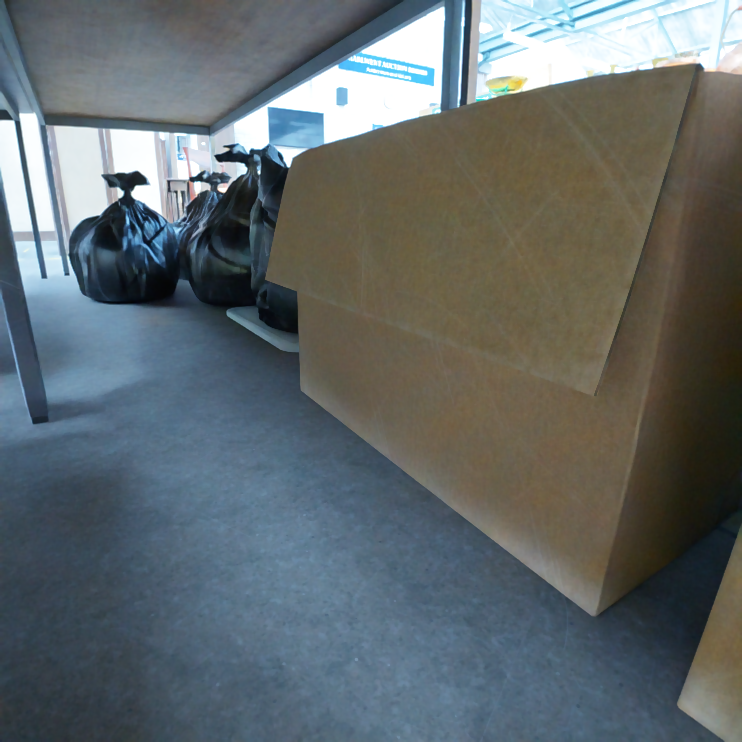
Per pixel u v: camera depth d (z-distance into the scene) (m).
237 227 1.230
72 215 3.085
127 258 1.355
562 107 0.264
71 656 0.279
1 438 0.556
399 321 0.375
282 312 0.961
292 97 9.228
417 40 10.261
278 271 0.602
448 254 0.333
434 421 0.434
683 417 0.293
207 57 1.220
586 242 0.246
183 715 0.247
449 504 0.436
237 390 0.723
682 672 0.272
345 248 0.457
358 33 1.034
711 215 0.243
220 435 0.575
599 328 0.236
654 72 0.224
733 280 0.276
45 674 0.267
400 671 0.276
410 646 0.293
